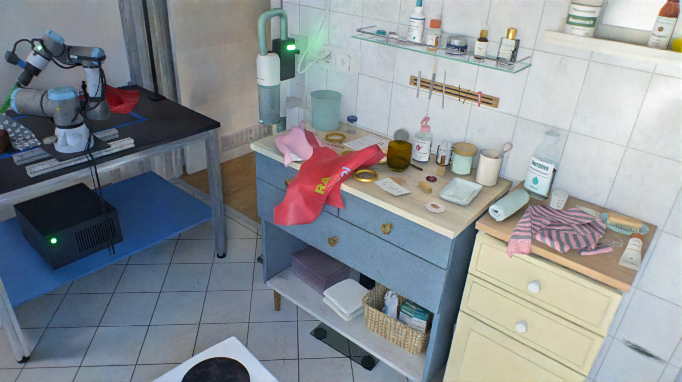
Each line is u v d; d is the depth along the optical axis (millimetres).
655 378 1460
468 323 1417
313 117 1821
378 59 1705
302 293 1959
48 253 1867
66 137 1661
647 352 1448
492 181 1490
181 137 1952
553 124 1394
